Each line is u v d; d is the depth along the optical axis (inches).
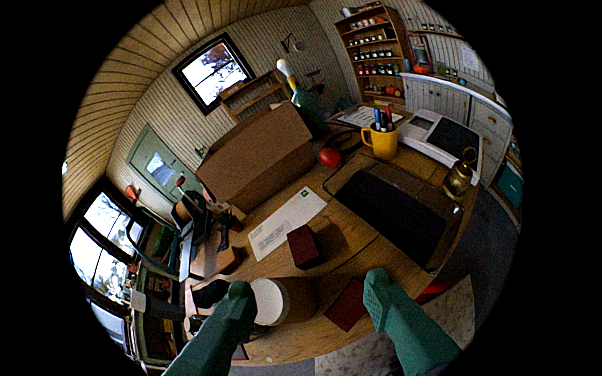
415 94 30.70
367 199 11.21
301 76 71.99
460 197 5.68
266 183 16.50
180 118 57.77
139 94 29.41
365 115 20.40
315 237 11.18
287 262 11.23
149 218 77.22
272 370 18.11
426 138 9.40
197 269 15.71
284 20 39.41
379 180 11.69
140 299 18.90
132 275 34.59
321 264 9.87
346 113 23.14
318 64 68.86
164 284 49.05
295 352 5.59
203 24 19.43
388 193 10.44
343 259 9.32
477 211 16.13
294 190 16.71
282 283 6.69
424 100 28.59
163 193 77.04
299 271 10.26
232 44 42.62
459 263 14.93
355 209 11.23
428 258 5.69
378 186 11.38
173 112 53.03
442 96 19.45
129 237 11.63
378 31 25.85
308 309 6.80
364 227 10.07
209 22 20.43
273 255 12.33
